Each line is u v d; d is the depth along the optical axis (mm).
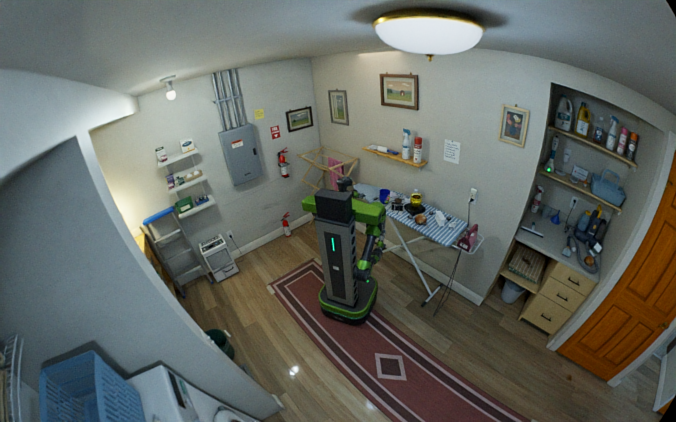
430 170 1986
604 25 124
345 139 2742
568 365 1109
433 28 450
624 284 702
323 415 1377
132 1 153
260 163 2650
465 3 342
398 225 2613
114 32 210
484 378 1383
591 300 978
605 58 286
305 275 2679
